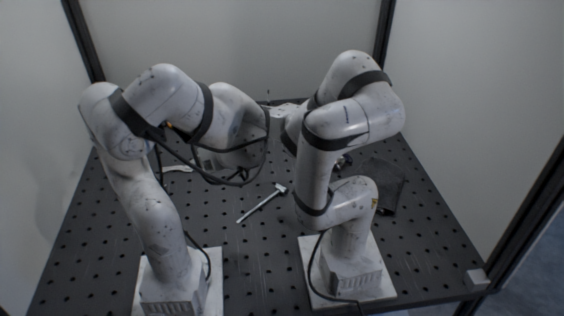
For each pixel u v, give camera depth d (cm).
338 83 61.9
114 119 52.7
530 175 75.5
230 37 131.3
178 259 74.0
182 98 55.4
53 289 85.9
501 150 83.3
